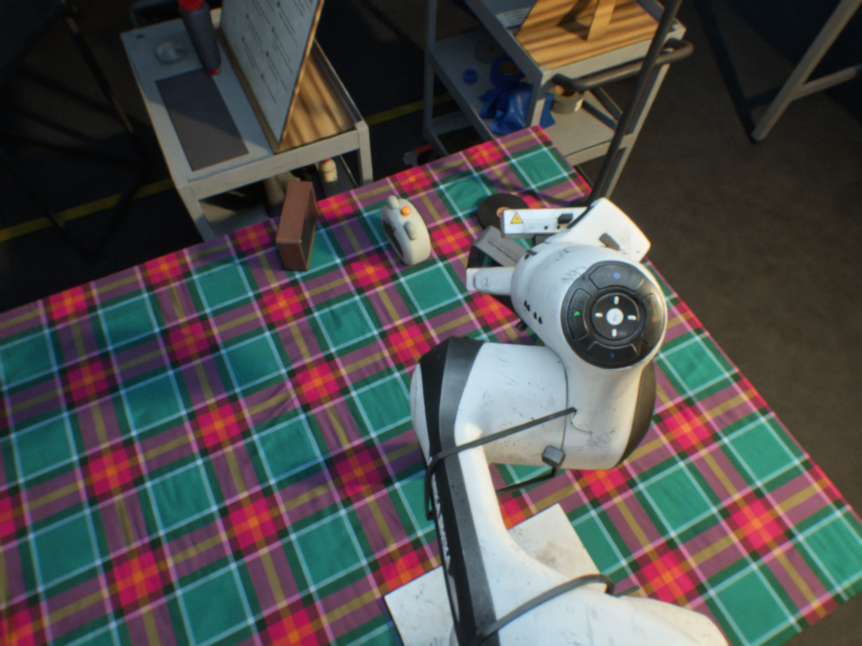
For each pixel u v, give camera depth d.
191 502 0.921
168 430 0.975
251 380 1.022
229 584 0.866
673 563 0.897
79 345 1.045
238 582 0.868
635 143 2.348
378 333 1.073
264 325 1.075
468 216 1.209
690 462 0.973
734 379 1.048
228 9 1.303
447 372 0.422
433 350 0.450
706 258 2.086
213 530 0.902
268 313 1.087
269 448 0.966
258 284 1.117
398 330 1.077
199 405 0.998
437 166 1.273
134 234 2.068
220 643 0.830
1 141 2.261
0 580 0.861
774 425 1.009
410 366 1.043
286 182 1.551
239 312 1.086
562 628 0.286
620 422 0.416
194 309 1.087
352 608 0.855
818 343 1.933
